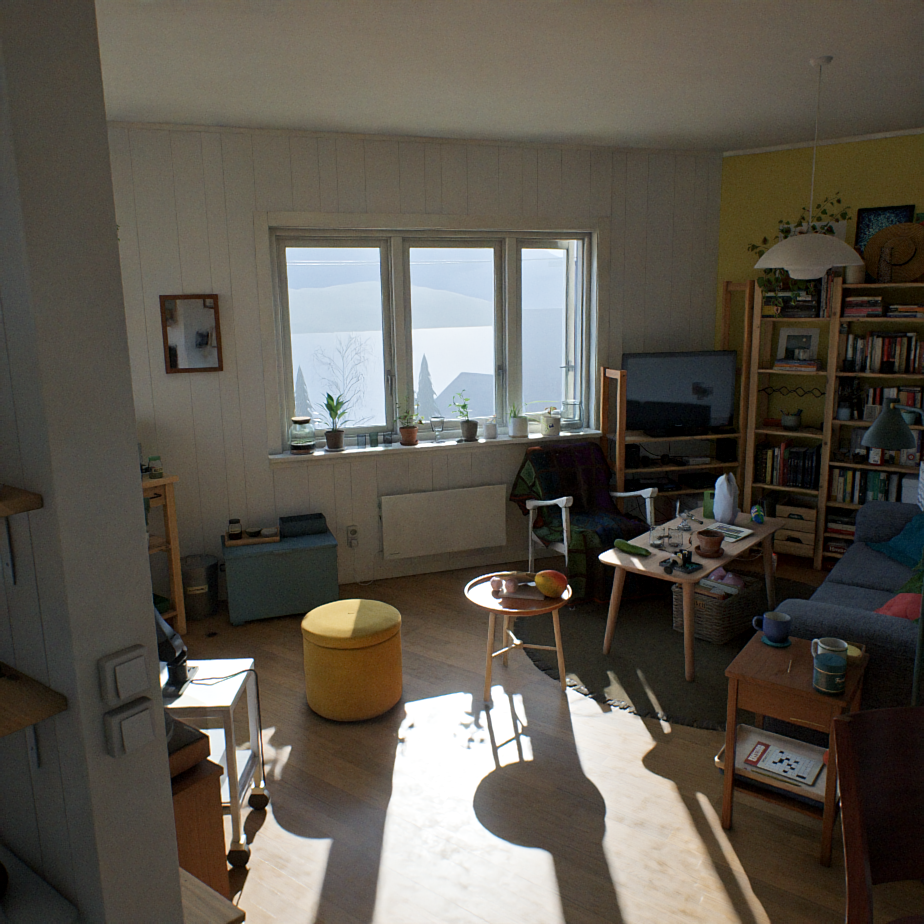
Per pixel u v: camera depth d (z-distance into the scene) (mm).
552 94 3586
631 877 2327
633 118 4098
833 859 2386
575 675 3569
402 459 4777
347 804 2688
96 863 1096
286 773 2871
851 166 4701
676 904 2221
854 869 1531
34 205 936
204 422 4364
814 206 4855
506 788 2760
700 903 2223
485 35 2767
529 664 3692
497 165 4651
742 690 2426
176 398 4295
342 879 2339
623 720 3190
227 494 4474
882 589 3458
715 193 5160
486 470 4972
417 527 4781
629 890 2276
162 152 4063
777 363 4858
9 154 940
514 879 2327
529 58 3041
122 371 1047
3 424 1067
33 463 1033
